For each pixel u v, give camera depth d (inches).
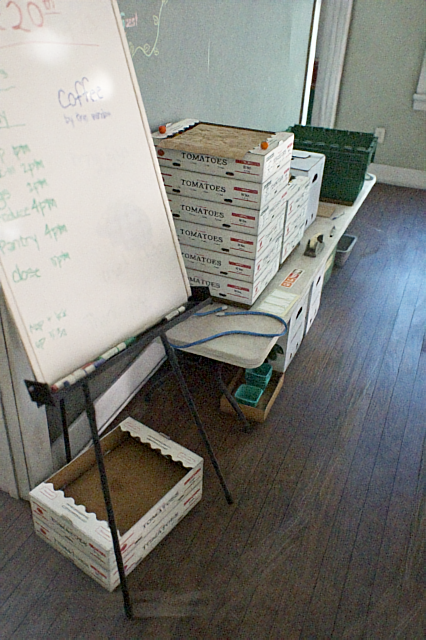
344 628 66.87
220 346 80.67
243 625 66.58
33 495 71.48
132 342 62.59
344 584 71.58
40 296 54.65
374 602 69.77
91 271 59.23
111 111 60.56
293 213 99.47
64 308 56.81
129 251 63.19
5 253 51.69
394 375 109.30
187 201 84.92
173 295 68.91
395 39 188.58
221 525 78.18
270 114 136.97
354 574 72.83
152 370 106.09
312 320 124.06
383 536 77.92
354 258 153.56
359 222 176.01
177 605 68.27
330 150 126.61
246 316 87.97
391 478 86.90
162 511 73.14
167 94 87.91
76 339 58.07
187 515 79.35
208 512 79.94
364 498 83.35
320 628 66.72
